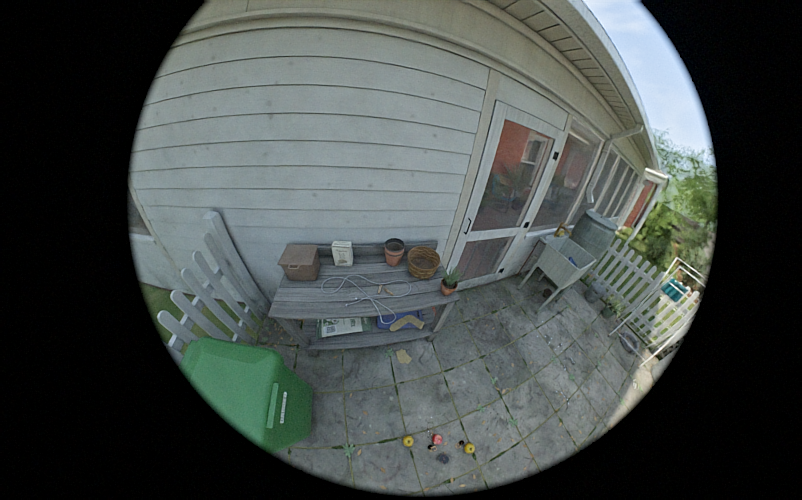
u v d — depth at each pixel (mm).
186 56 301
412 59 735
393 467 408
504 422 688
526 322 1558
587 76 947
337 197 983
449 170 1113
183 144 488
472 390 944
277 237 969
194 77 380
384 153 945
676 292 734
